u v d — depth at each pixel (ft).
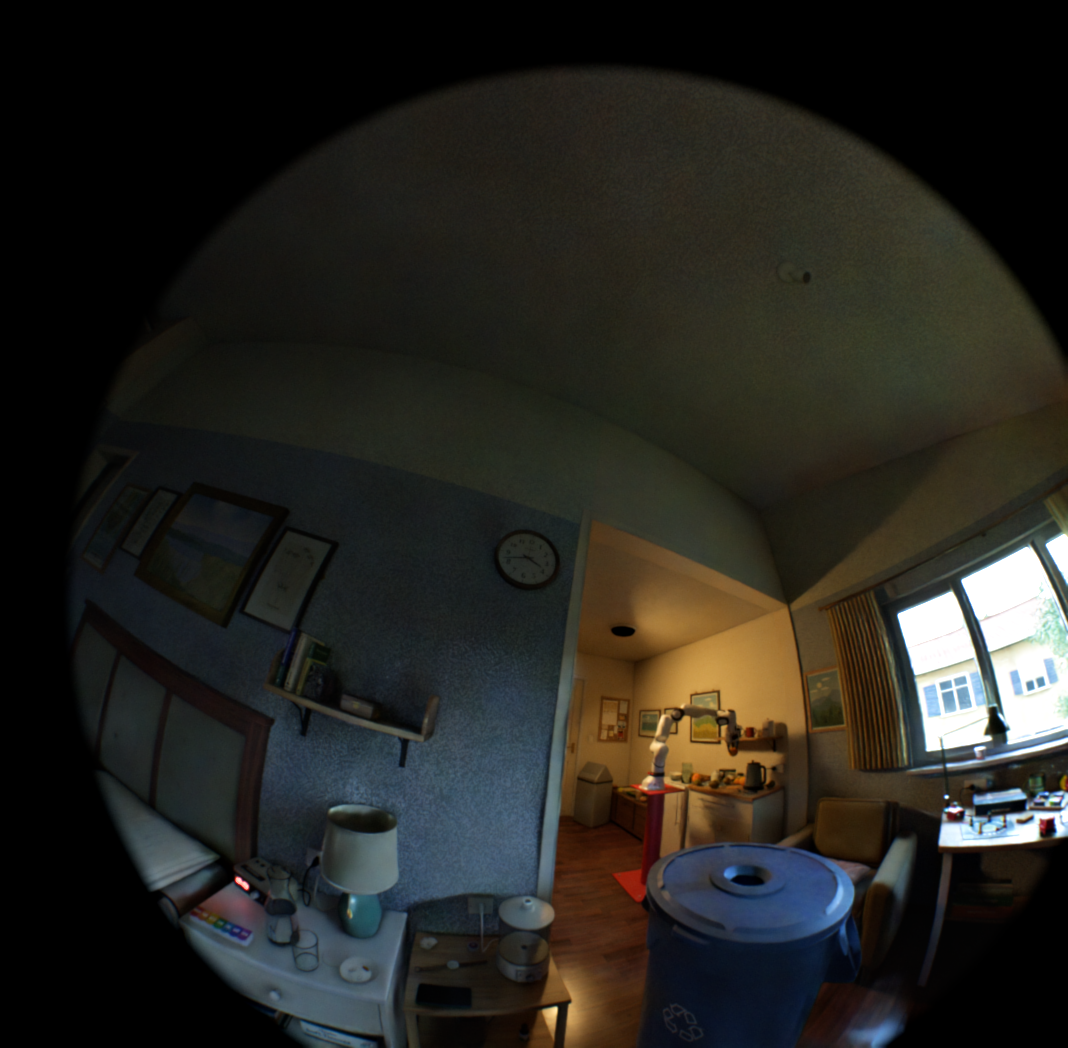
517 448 4.729
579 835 7.943
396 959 0.810
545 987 1.032
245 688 1.560
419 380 4.410
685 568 5.846
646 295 3.085
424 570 3.172
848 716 4.335
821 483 6.247
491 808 2.440
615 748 12.130
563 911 3.606
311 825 1.429
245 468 2.123
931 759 2.454
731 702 7.996
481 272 2.763
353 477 3.089
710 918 1.248
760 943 0.837
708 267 2.297
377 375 3.971
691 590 6.791
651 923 1.573
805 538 6.761
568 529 4.453
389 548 3.043
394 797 2.039
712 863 2.202
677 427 6.268
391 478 3.387
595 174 1.132
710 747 8.134
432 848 1.961
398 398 3.989
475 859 2.095
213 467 1.748
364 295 2.668
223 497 1.799
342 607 2.516
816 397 3.870
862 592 4.739
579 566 4.213
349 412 3.381
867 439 4.102
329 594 2.479
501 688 3.067
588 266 2.681
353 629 2.505
